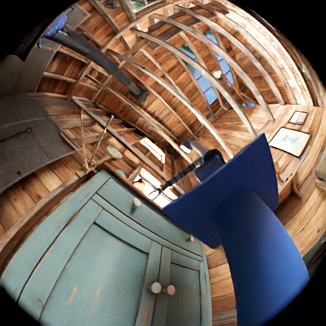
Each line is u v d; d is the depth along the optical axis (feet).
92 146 4.463
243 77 3.293
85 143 4.045
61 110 3.828
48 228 0.512
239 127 6.760
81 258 0.558
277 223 0.377
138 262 0.849
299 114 1.746
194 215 0.939
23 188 1.391
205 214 0.921
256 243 0.378
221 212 0.808
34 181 1.732
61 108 3.730
